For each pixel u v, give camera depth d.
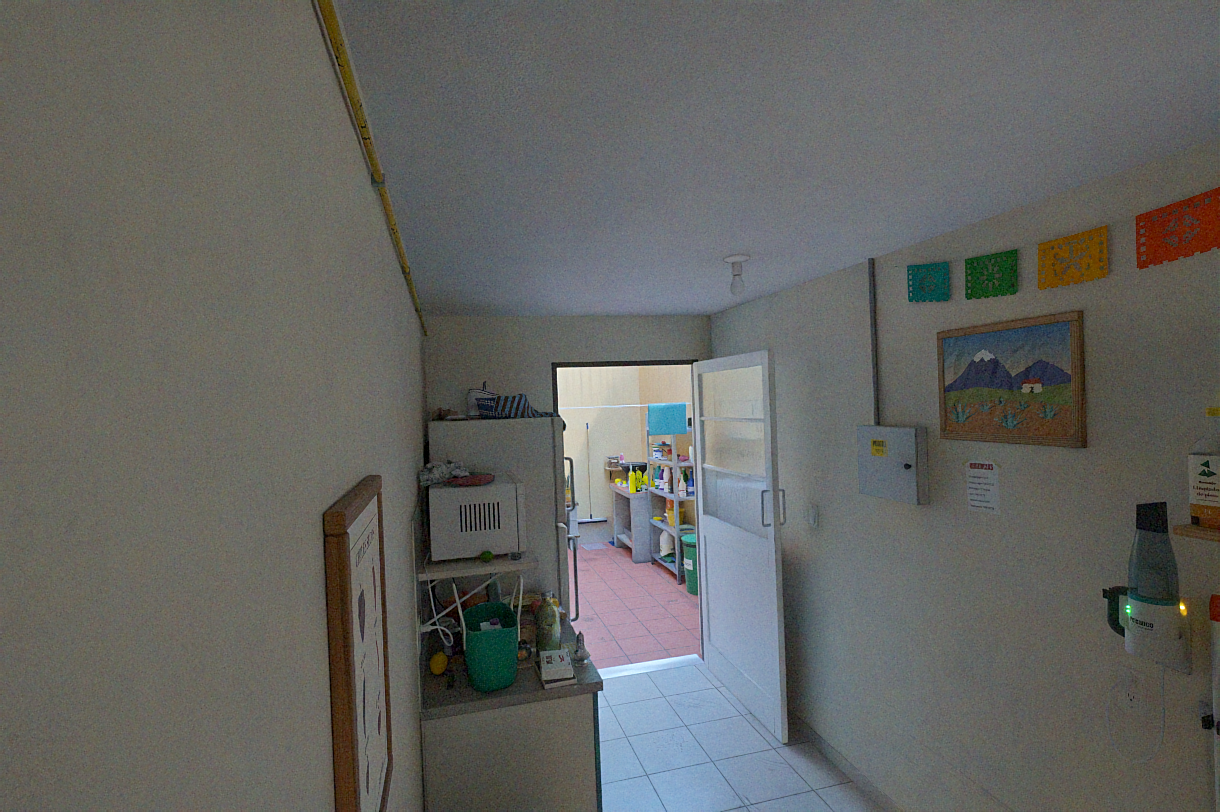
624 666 4.139
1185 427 1.503
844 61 1.029
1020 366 1.909
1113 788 1.704
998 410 1.993
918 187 1.687
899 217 1.974
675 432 5.569
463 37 0.921
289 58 0.543
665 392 7.011
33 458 0.188
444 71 1.012
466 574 2.094
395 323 1.584
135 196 0.258
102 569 0.222
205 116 0.340
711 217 1.894
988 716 2.098
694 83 1.082
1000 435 1.984
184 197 0.307
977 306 2.075
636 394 7.958
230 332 0.365
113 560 0.230
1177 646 1.471
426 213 1.747
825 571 2.988
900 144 1.386
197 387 0.314
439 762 1.892
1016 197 1.812
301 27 0.598
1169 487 1.541
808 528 3.116
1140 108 1.250
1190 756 1.520
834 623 2.934
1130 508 1.632
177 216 0.298
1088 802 1.774
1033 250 1.870
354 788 0.606
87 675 0.211
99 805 0.215
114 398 0.235
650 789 2.830
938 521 2.279
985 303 2.043
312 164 0.623
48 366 0.197
